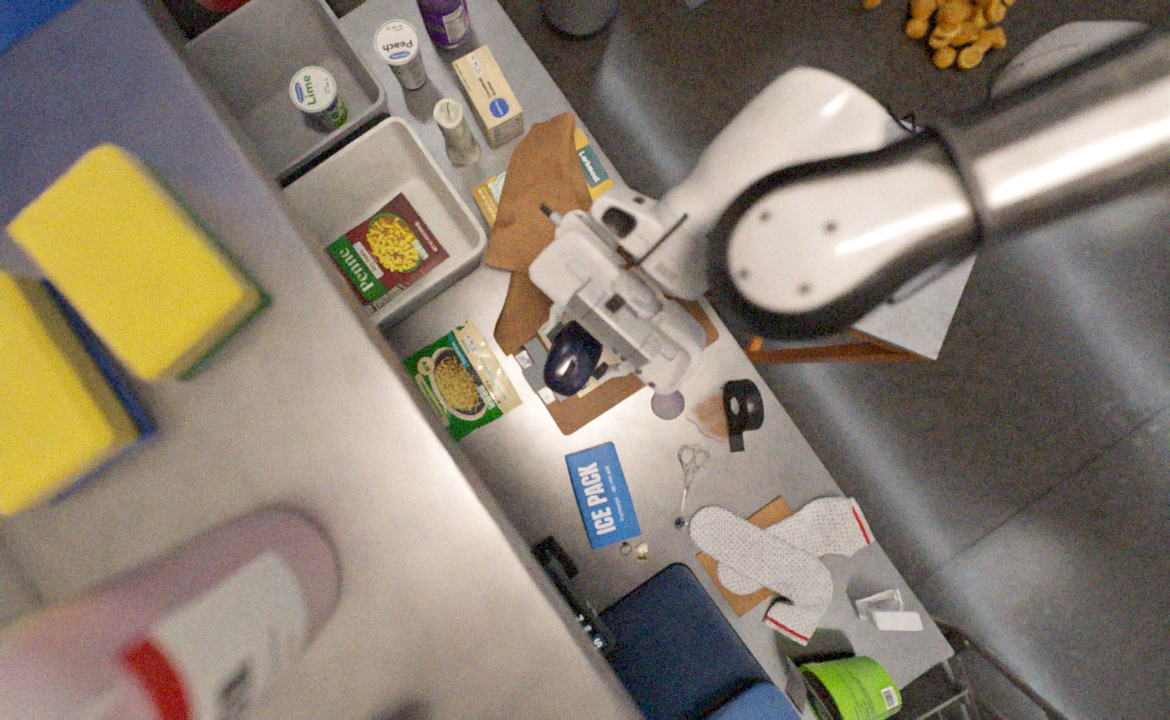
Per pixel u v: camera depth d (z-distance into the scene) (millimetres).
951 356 1600
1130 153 160
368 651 240
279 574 195
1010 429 1594
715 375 722
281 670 186
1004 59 1626
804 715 709
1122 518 1585
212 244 230
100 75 248
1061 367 1598
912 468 1591
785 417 720
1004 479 1589
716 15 1633
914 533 1586
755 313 240
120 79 248
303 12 651
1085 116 164
